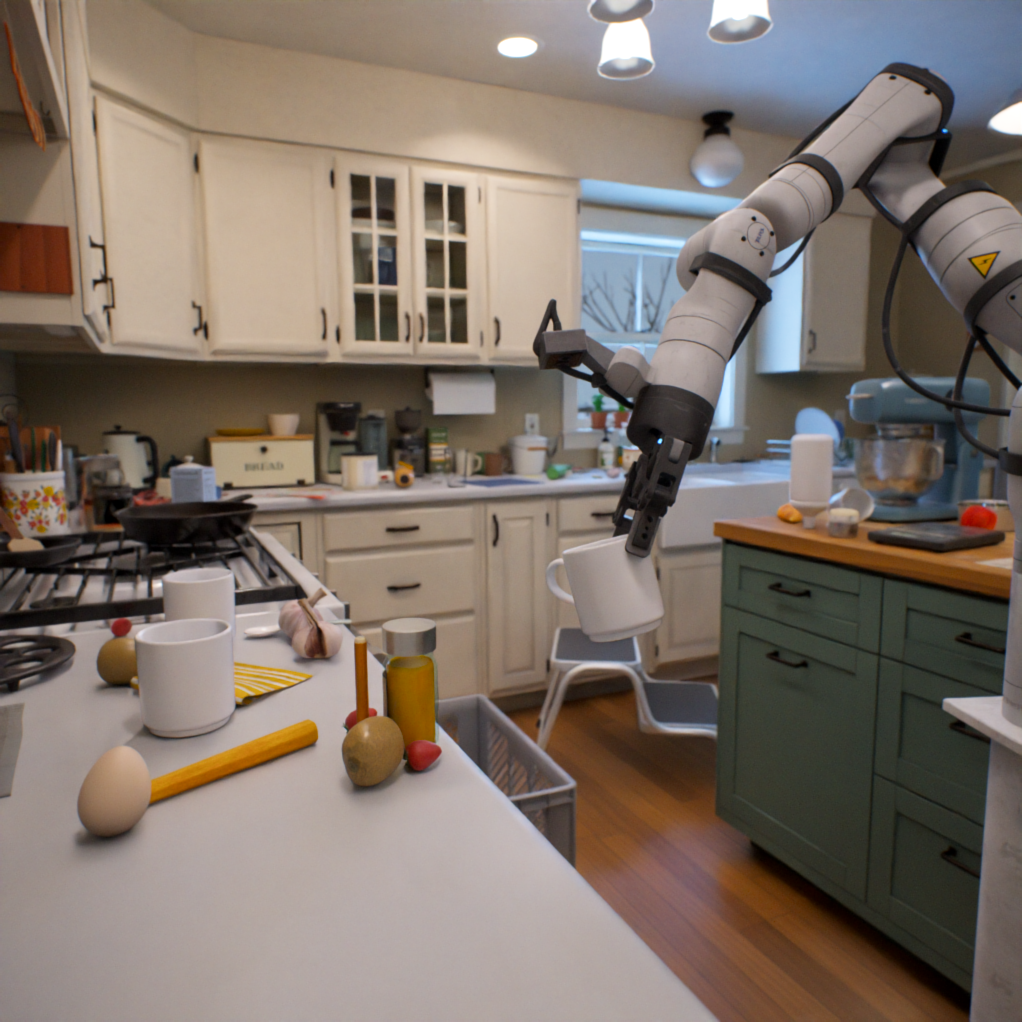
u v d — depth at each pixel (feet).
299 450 9.627
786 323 12.802
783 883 6.478
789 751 6.173
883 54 9.159
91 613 3.341
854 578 5.469
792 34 8.648
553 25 8.394
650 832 7.284
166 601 2.966
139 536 4.851
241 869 1.563
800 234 2.648
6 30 3.400
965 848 4.848
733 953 5.651
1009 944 2.411
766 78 9.796
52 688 2.613
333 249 9.401
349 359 9.628
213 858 1.603
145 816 1.773
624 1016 1.173
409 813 1.775
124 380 9.523
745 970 5.478
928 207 2.667
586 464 12.342
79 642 3.140
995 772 2.443
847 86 10.063
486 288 10.263
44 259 5.227
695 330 2.424
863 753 5.492
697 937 5.827
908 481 6.402
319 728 2.259
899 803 5.245
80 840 1.675
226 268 8.891
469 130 9.846
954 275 2.566
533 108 10.166
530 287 10.470
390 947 1.330
